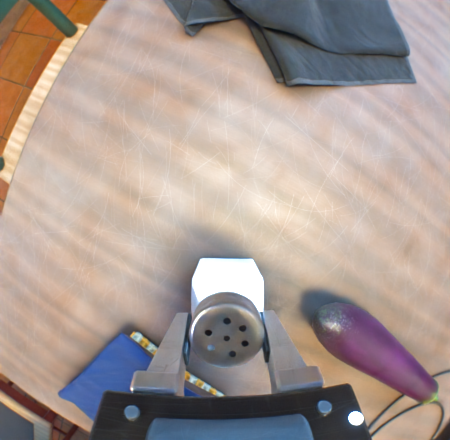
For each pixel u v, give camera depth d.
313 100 0.217
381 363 0.197
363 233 0.229
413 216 0.228
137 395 0.094
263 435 0.068
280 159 0.222
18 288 0.232
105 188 0.223
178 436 0.068
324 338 0.190
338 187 0.225
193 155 0.222
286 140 0.221
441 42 0.208
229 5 0.200
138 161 0.222
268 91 0.217
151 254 0.229
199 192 0.225
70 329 0.236
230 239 0.228
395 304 0.236
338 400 0.089
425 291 0.235
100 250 0.229
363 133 0.220
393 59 0.211
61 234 0.227
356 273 0.232
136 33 0.210
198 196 0.225
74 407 0.246
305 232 0.228
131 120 0.218
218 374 0.241
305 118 0.219
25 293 0.232
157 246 0.228
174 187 0.224
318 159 0.222
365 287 0.233
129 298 0.233
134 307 0.234
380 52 0.204
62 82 0.213
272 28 0.197
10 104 0.922
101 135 0.219
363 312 0.202
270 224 0.227
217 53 0.213
